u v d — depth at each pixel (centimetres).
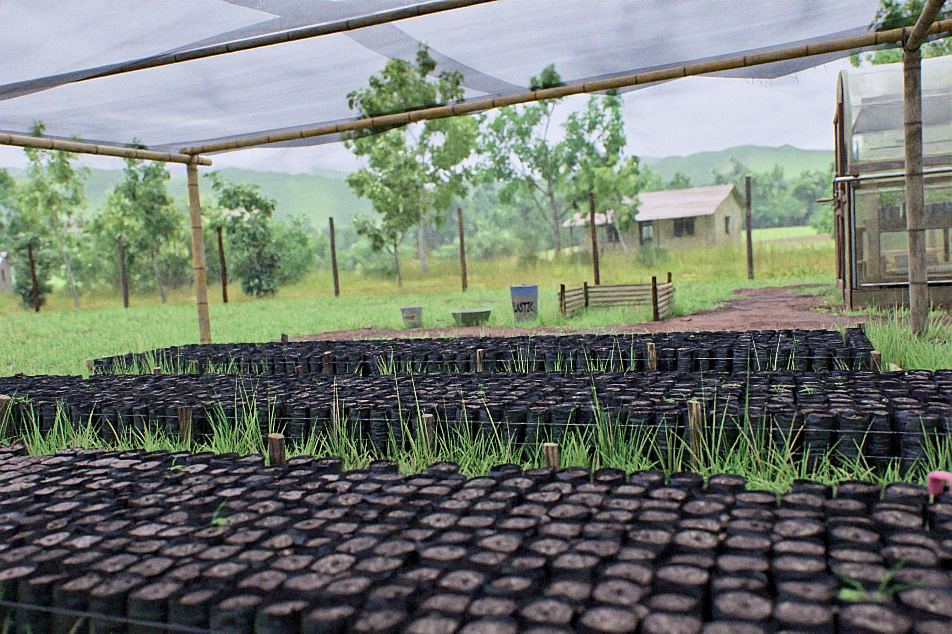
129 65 397.3
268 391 359.7
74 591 141.5
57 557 158.7
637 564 137.6
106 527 176.6
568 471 196.2
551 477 194.1
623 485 182.6
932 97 710.8
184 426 322.0
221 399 353.2
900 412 236.8
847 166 765.3
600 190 2469.8
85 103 476.9
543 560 142.6
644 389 301.2
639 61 498.5
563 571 135.5
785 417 238.5
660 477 186.9
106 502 197.8
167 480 212.0
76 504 198.5
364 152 2954.2
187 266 3184.8
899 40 495.4
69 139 621.9
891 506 160.2
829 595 122.4
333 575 140.7
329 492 193.7
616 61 491.3
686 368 398.2
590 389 307.2
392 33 398.6
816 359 375.3
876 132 946.3
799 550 138.9
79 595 141.9
